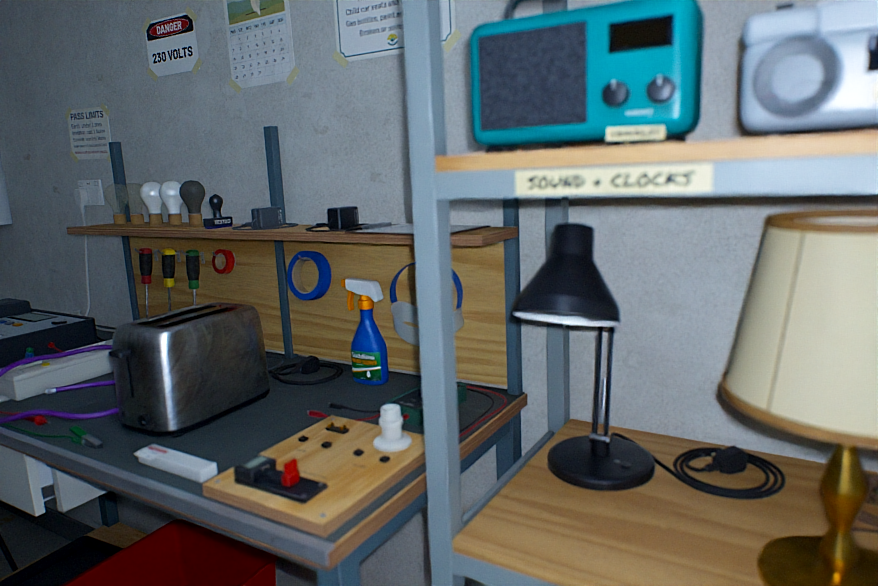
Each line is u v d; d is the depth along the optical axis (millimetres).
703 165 594
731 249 1030
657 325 1115
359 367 1339
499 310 1236
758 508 879
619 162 634
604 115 692
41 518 2513
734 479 961
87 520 2342
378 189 1376
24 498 1195
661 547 801
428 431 822
